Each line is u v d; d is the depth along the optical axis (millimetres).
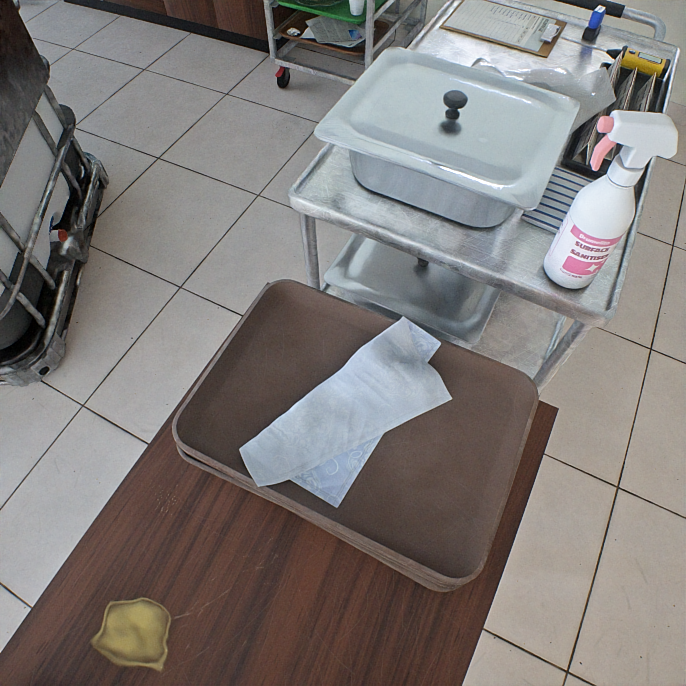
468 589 617
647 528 1356
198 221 1950
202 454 634
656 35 1001
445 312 946
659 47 992
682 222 1938
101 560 636
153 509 669
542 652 1209
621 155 530
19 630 592
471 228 736
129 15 2769
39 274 1556
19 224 1461
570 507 1390
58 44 2652
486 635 1232
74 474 1447
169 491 682
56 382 1600
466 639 588
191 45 2606
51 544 1347
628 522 1365
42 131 1582
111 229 1935
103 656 580
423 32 994
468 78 764
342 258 1012
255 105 2323
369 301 1010
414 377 681
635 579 1290
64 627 595
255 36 2436
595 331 1683
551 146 677
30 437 1505
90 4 2833
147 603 610
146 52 2581
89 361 1639
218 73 2464
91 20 2778
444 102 688
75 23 2766
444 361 716
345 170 800
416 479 633
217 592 617
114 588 619
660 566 1305
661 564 1307
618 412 1533
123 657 579
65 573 627
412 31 2378
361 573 628
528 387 682
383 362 682
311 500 615
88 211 1854
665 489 1410
